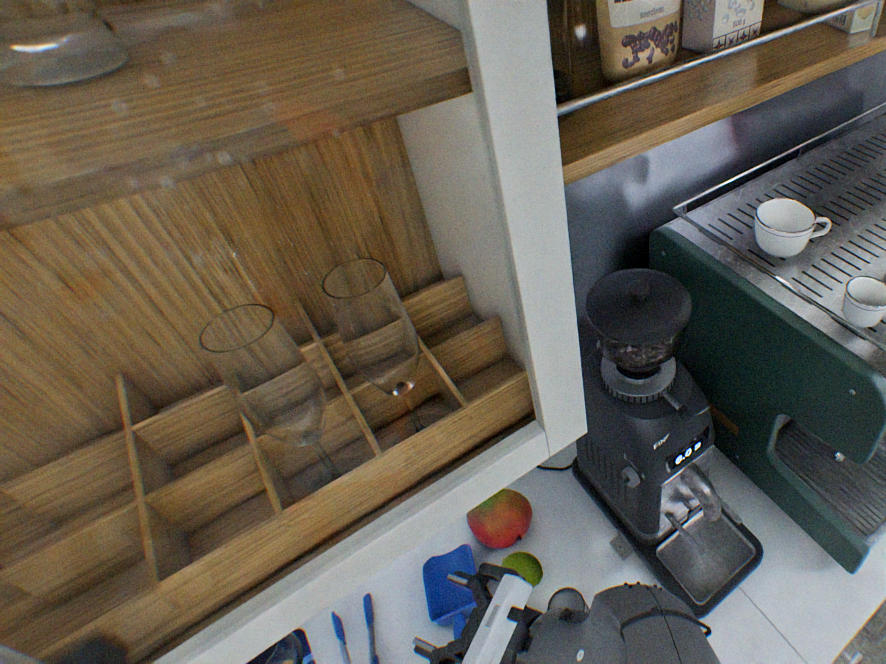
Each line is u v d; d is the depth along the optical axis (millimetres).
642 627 514
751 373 937
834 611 961
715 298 927
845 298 797
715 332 969
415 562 1034
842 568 1011
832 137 1307
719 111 643
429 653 690
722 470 1154
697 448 900
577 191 898
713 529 1034
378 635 950
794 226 954
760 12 751
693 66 592
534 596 987
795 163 1144
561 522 1082
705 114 631
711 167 1081
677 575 977
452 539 1063
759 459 1033
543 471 1161
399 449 540
